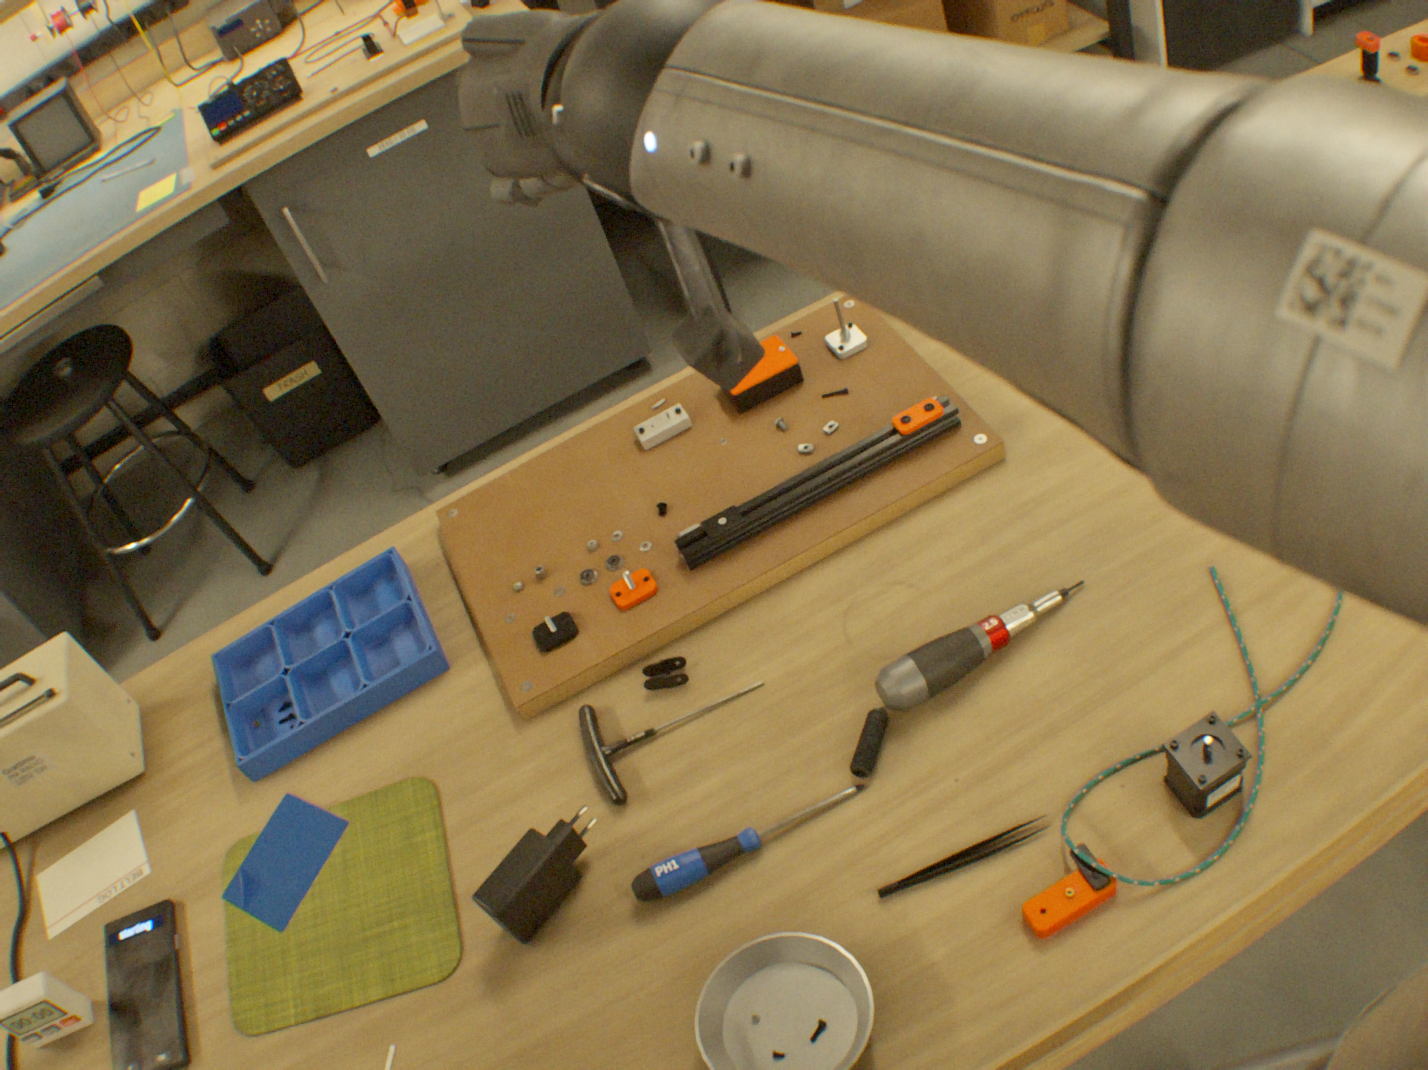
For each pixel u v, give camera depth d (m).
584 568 1.014
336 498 2.595
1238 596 0.851
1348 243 0.141
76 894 0.956
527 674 0.959
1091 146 0.189
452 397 2.384
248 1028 0.832
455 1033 0.796
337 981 0.841
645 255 2.850
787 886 0.808
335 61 1.986
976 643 0.859
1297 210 0.149
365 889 0.888
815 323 1.132
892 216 0.234
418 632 1.038
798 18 0.293
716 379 0.463
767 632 0.947
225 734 1.029
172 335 2.749
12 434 2.103
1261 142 0.158
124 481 2.893
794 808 0.845
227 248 2.678
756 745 0.886
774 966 0.759
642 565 0.999
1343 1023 1.395
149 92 2.284
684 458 1.064
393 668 1.019
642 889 0.810
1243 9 2.685
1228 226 0.157
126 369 2.158
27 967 0.918
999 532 0.948
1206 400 0.163
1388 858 1.516
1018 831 0.788
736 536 0.984
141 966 0.879
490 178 2.118
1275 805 0.744
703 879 0.828
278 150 1.861
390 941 0.853
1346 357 0.140
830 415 1.051
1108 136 0.187
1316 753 0.757
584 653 0.957
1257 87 0.177
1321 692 0.783
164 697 1.080
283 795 0.969
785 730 0.887
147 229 1.839
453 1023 0.802
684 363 2.560
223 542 2.615
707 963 0.787
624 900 0.833
